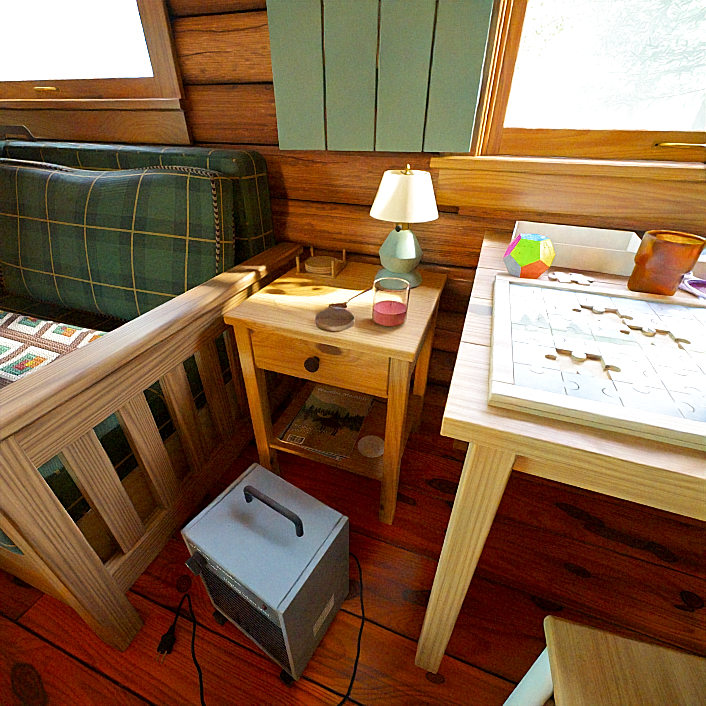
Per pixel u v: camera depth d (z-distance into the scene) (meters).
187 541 0.666
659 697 0.387
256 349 0.853
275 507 0.656
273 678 0.741
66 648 0.779
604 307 0.536
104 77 1.193
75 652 0.774
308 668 0.755
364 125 0.809
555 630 0.437
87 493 0.641
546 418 0.349
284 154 1.080
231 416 1.017
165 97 1.080
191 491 0.901
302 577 0.598
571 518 1.049
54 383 0.538
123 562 0.740
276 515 0.691
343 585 0.793
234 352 0.972
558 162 0.813
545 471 0.404
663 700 0.385
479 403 0.367
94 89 1.224
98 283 1.039
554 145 0.879
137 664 0.758
